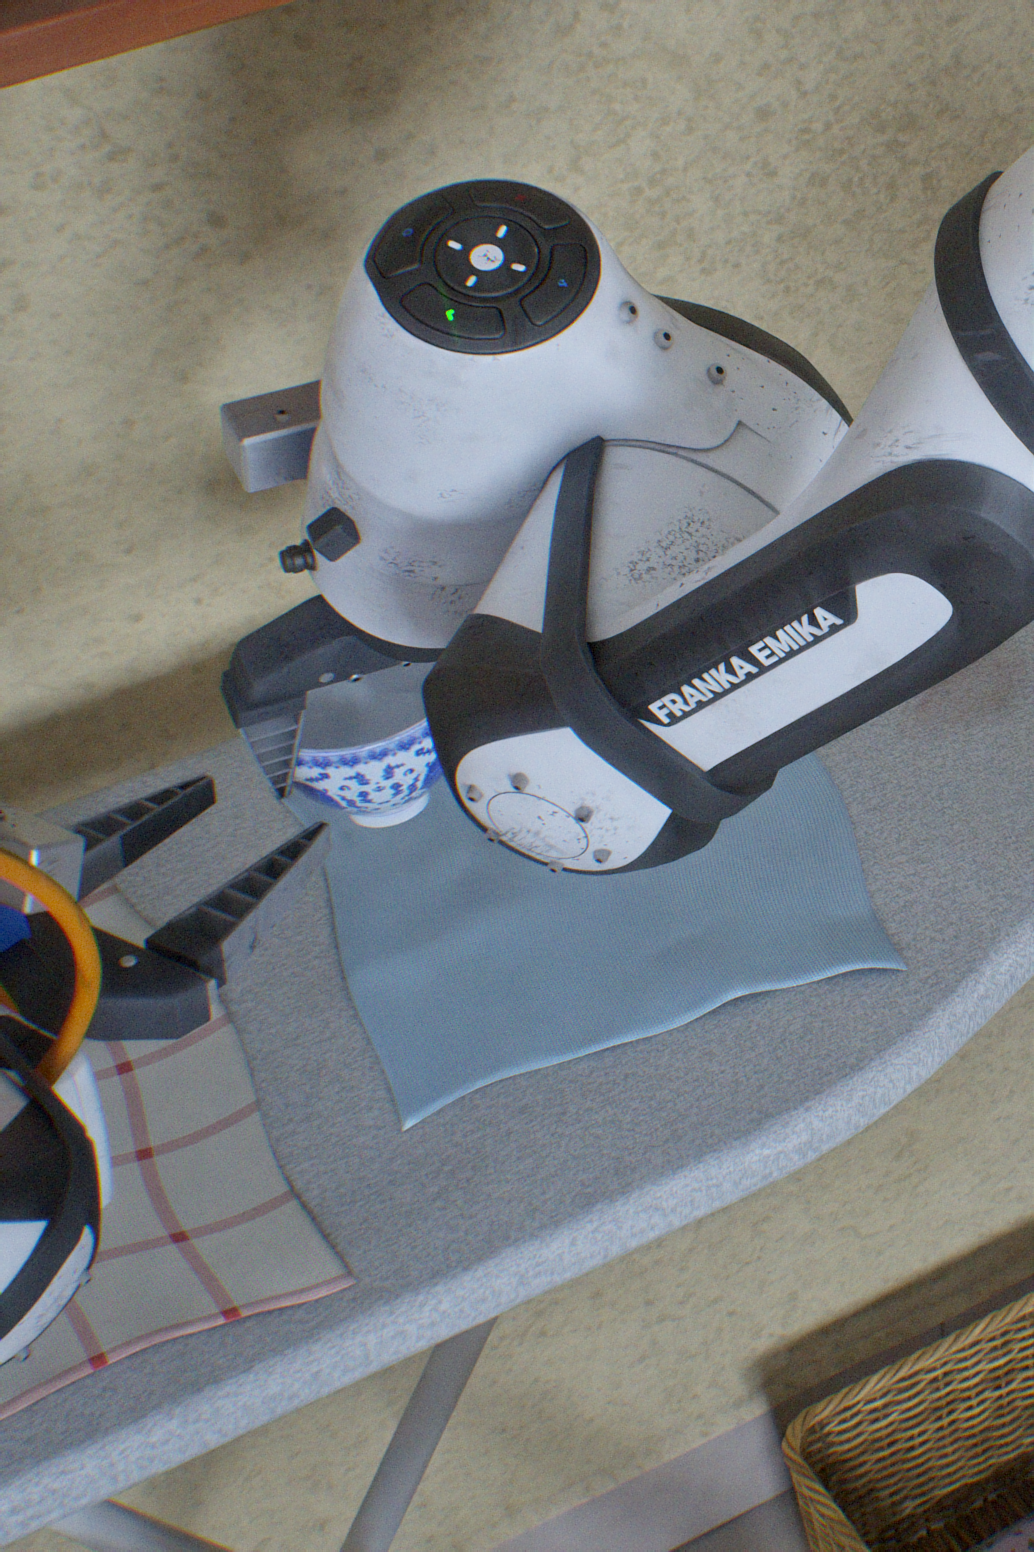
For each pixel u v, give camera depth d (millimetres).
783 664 876
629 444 978
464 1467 1921
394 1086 1241
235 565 1486
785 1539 2084
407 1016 1272
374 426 971
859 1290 2052
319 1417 1825
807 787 1382
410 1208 1191
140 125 1341
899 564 834
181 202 1371
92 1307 1152
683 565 953
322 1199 1195
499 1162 1209
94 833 1186
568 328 944
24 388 1374
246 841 1361
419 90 1409
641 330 965
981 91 1592
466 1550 1958
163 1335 1139
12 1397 1118
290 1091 1241
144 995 1096
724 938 1304
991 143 1613
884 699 878
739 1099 1234
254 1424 1136
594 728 907
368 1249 1174
